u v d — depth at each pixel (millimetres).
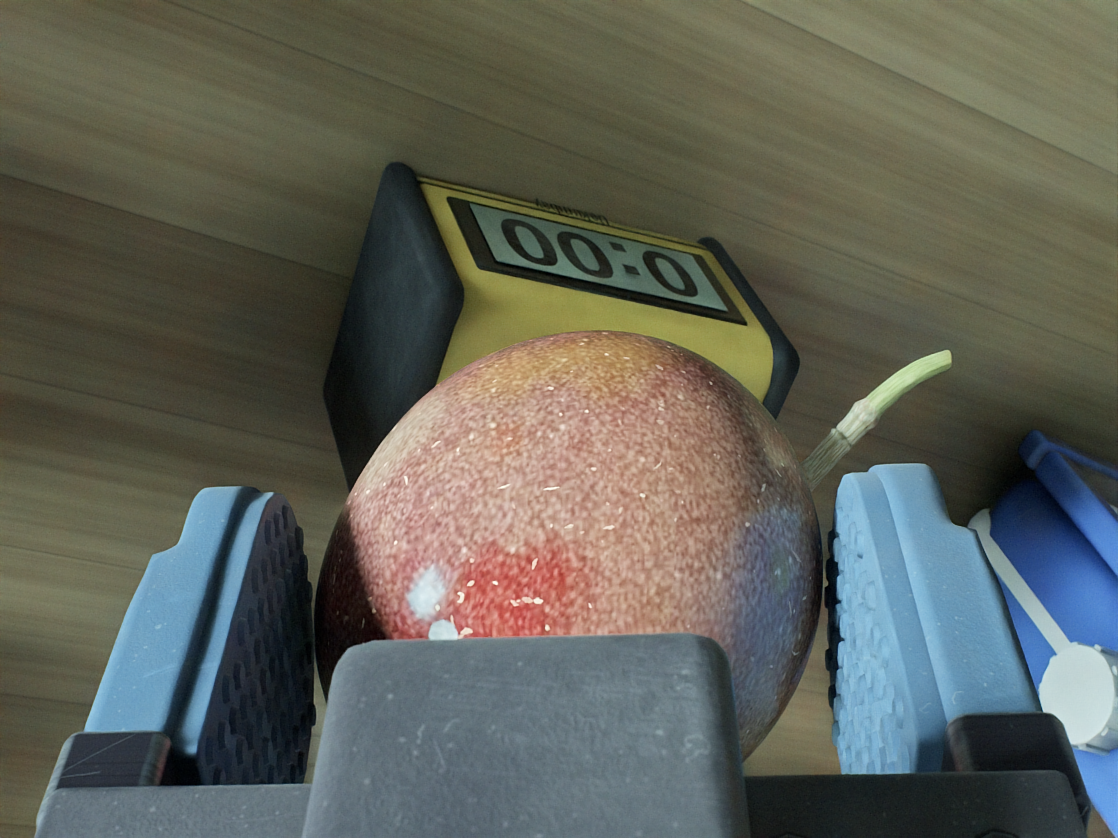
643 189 362
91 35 302
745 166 367
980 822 122
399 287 314
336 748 103
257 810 128
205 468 369
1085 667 395
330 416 351
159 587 164
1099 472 453
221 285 342
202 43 310
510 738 102
